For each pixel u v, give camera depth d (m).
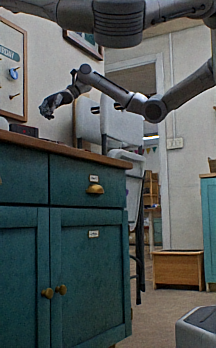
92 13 0.845
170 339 1.976
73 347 1.326
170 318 2.408
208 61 1.555
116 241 1.639
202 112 3.862
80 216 1.416
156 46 4.144
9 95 1.814
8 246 1.116
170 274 3.422
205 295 3.127
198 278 3.314
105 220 1.561
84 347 1.375
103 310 1.513
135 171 2.219
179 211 3.882
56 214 1.299
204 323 1.154
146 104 1.691
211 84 1.592
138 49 4.236
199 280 3.306
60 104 1.818
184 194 3.874
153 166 10.780
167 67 4.068
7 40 1.833
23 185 1.175
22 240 1.166
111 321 1.557
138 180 2.259
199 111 3.877
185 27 3.982
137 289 2.279
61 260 1.316
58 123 2.153
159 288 3.517
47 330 1.217
